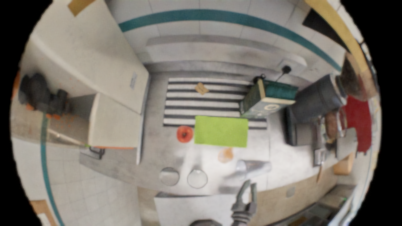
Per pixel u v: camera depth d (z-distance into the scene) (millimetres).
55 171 241
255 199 309
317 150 418
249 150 475
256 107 353
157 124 514
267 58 359
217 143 484
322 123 266
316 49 237
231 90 538
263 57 360
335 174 987
